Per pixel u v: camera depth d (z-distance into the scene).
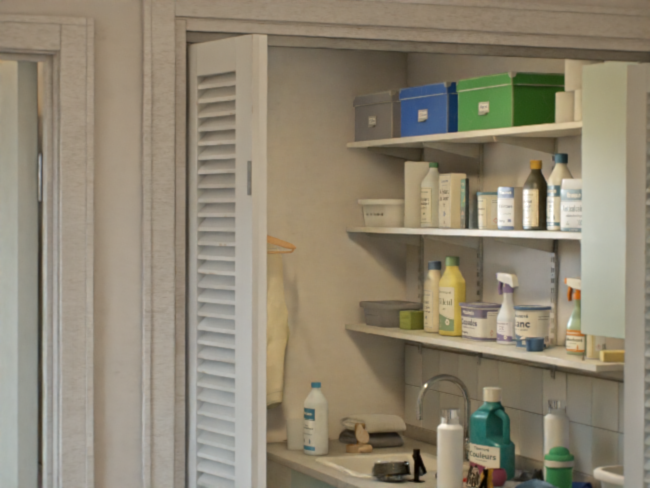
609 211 4.394
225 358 3.030
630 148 3.523
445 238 5.760
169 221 3.106
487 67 5.771
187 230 3.145
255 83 2.939
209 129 3.075
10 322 3.162
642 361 3.497
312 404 5.855
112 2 3.070
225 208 3.045
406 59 6.369
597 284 4.450
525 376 5.516
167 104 3.100
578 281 4.928
